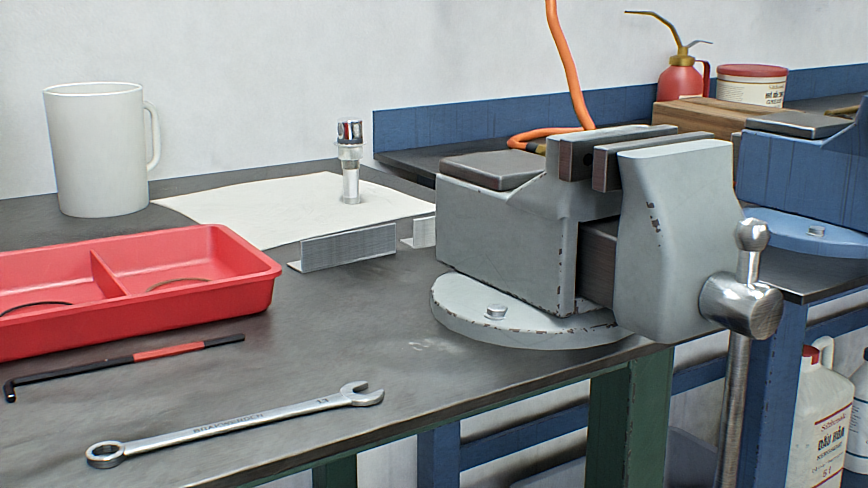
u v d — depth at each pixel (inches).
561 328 25.63
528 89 56.97
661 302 22.23
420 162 49.31
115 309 25.61
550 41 57.02
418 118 52.68
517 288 26.81
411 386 23.44
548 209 25.01
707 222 22.69
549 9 42.27
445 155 51.10
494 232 27.31
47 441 20.70
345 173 40.31
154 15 43.29
